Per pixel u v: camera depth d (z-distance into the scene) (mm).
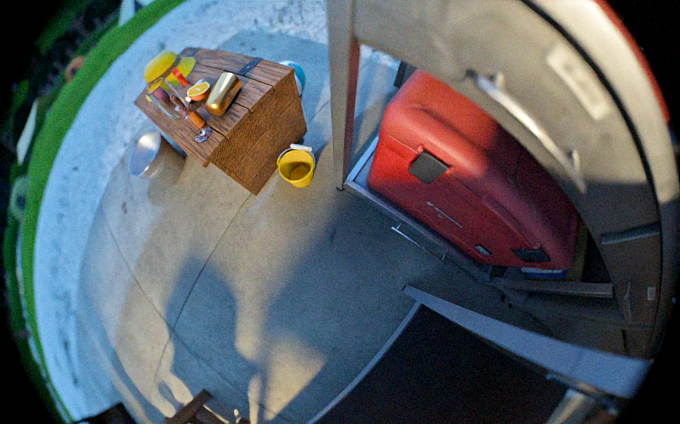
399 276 777
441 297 753
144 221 833
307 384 681
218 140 443
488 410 417
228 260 794
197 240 812
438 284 765
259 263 792
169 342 699
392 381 486
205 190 860
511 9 56
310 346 721
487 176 298
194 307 747
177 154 824
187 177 878
